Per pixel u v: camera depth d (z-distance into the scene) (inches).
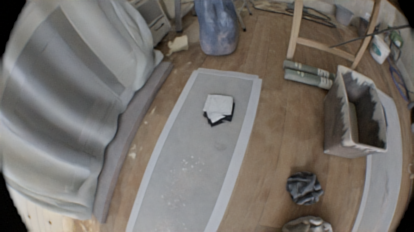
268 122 24.61
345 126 12.84
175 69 37.29
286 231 12.86
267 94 27.39
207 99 29.07
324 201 14.99
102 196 21.48
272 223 16.08
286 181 18.98
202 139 25.64
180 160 24.52
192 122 27.77
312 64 28.58
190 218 19.08
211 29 26.48
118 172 25.34
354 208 11.19
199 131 26.52
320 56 29.33
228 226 17.48
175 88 33.58
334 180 16.07
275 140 22.76
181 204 20.58
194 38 43.63
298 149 20.89
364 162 14.64
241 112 26.62
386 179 8.88
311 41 22.26
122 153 26.32
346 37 31.66
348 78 16.19
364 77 13.47
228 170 22.04
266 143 22.91
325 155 18.81
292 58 30.72
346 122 12.69
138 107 30.90
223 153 23.66
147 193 22.48
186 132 27.00
